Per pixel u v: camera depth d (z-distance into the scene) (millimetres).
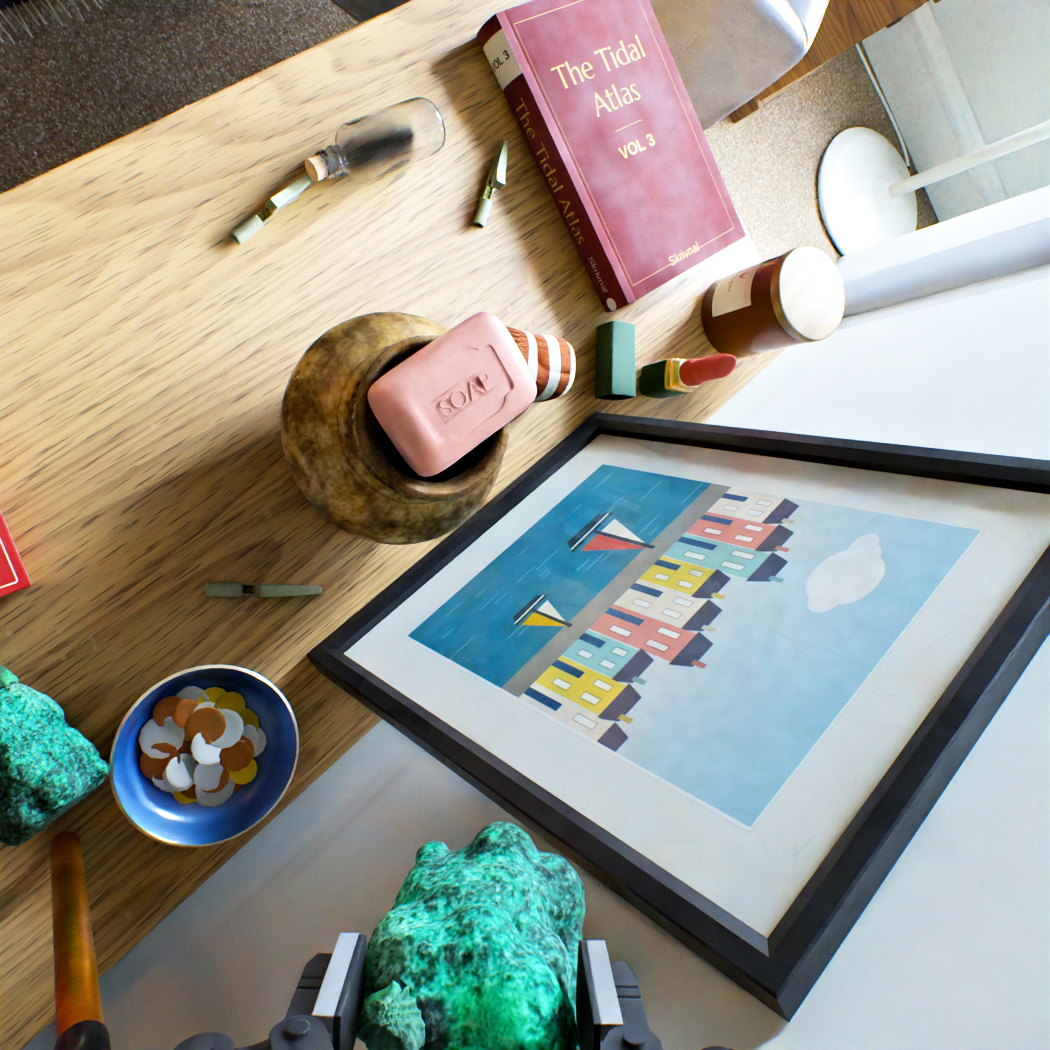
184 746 524
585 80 660
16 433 495
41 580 500
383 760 612
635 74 684
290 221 577
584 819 369
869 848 303
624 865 338
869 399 674
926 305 1250
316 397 498
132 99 1248
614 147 672
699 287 757
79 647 509
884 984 276
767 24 897
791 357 871
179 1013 484
